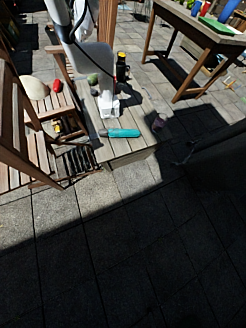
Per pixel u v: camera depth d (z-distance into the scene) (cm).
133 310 58.9
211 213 89.1
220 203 93.8
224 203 94.3
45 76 133.4
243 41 75.7
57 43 101.9
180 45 234.1
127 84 63.6
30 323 51.2
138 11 331.9
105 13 59.1
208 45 78.0
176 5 97.4
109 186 88.1
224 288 68.2
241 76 221.5
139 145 46.2
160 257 72.1
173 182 96.4
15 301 53.8
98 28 77.9
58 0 14.2
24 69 134.8
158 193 90.8
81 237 71.3
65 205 78.0
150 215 82.9
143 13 328.6
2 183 39.8
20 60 142.1
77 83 57.8
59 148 95.5
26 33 177.9
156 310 60.1
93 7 24.0
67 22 17.2
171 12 96.3
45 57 151.7
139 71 164.8
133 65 170.4
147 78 159.2
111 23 51.4
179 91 123.0
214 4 195.4
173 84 162.4
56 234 70.3
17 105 27.2
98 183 87.9
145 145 46.6
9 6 227.5
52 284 59.2
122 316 57.3
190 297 64.4
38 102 61.1
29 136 49.3
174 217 84.4
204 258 74.6
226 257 76.4
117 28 236.1
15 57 143.9
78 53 23.2
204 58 84.4
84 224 74.8
